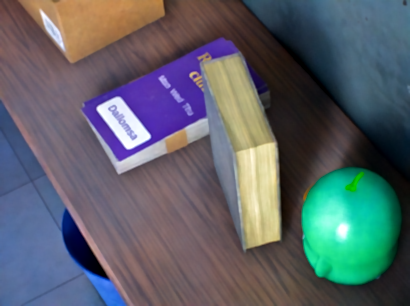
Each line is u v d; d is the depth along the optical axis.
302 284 1.050
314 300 1.037
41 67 1.291
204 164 1.165
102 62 1.287
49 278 2.095
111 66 1.280
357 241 0.963
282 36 1.270
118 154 1.146
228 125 0.963
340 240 0.966
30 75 1.284
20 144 2.339
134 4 1.281
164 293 1.059
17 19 1.354
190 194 1.139
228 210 1.120
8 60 1.305
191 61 1.229
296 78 1.237
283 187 1.133
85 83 1.266
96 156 1.188
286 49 1.276
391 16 0.983
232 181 1.006
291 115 1.200
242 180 0.980
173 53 1.285
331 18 1.112
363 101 1.138
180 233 1.106
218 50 1.237
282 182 1.138
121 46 1.302
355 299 1.033
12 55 1.310
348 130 1.177
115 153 1.148
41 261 2.125
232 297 1.048
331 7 1.098
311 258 1.030
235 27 1.304
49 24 1.281
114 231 1.116
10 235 2.175
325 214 0.969
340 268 1.003
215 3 1.337
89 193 1.154
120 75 1.269
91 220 1.129
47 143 1.208
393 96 1.062
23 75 1.285
